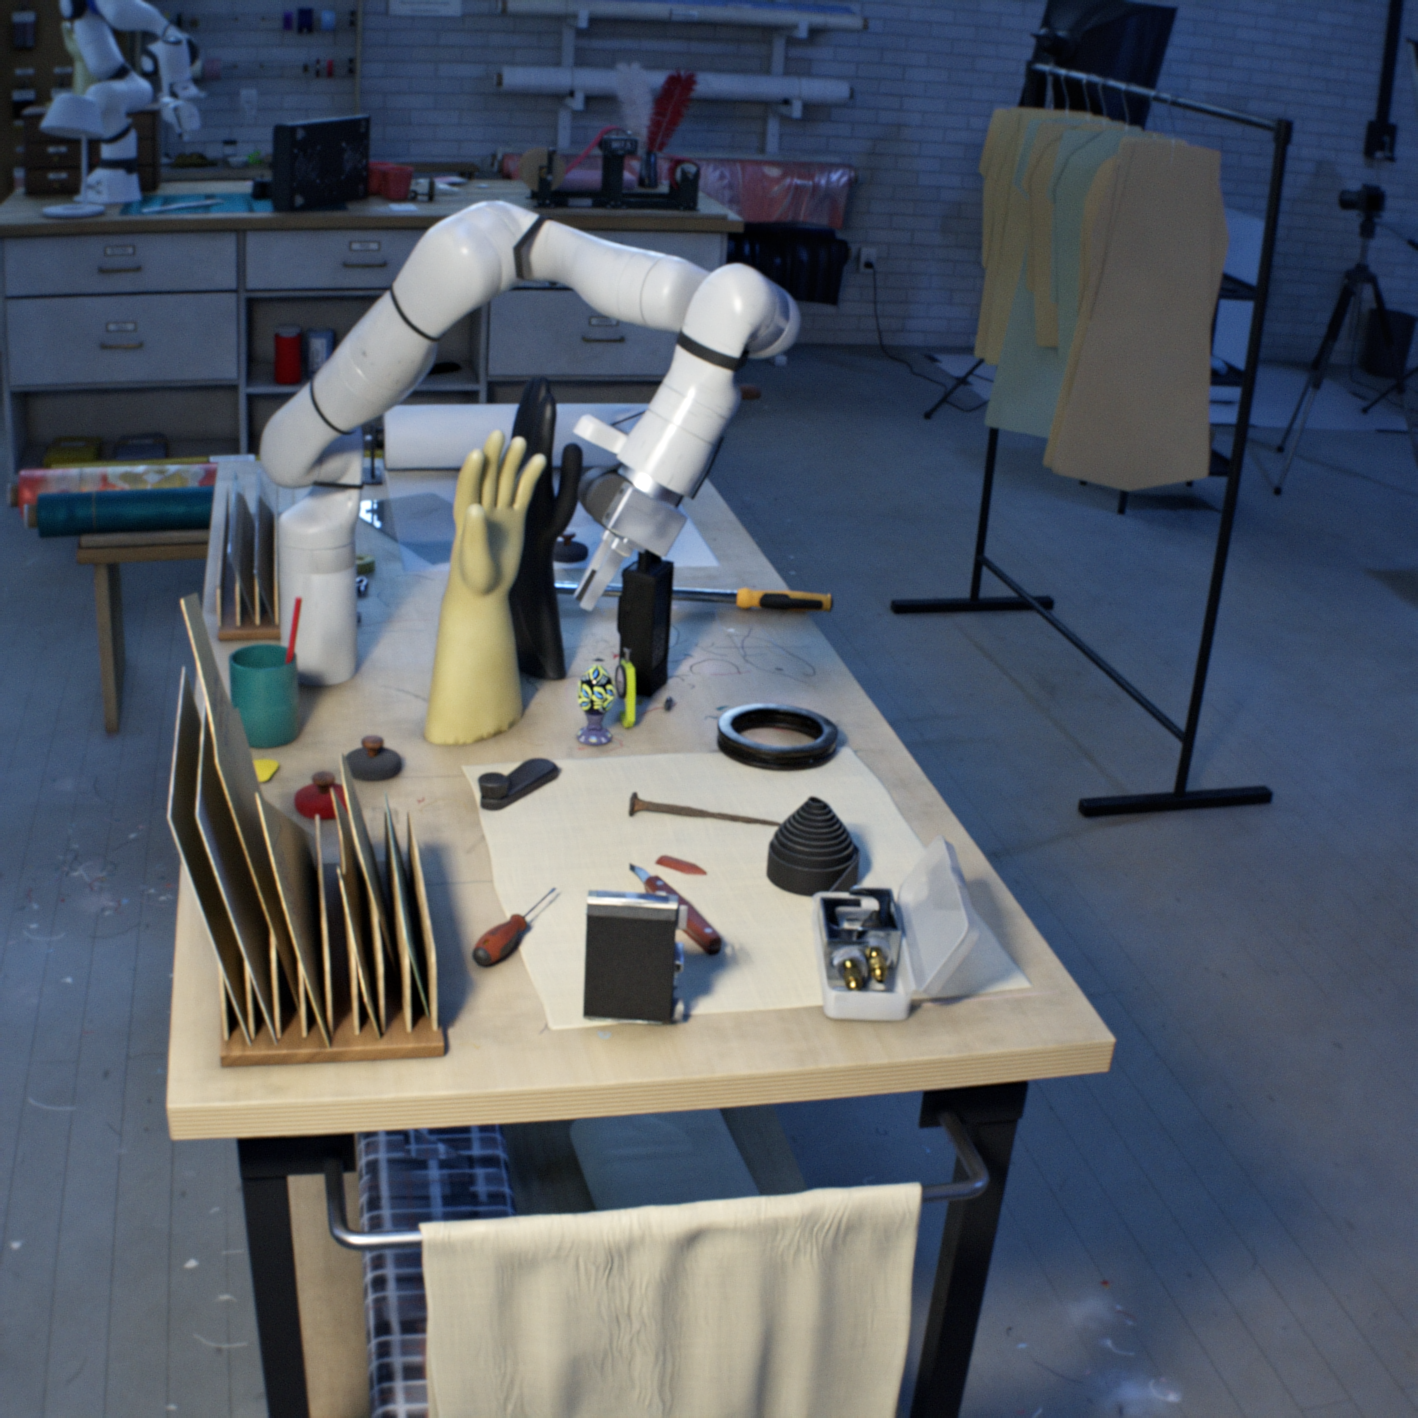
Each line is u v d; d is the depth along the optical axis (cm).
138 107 541.8
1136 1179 283.0
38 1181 263.1
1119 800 402.5
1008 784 413.6
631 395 613.4
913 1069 154.5
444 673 202.9
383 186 561.2
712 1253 149.3
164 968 320.9
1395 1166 287.5
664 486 162.1
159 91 714.0
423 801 191.7
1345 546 599.7
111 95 527.9
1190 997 334.2
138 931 331.6
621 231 552.7
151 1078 290.3
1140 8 652.3
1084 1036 158.4
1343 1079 310.8
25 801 374.9
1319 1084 309.2
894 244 811.7
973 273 825.4
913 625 501.8
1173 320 406.3
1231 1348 246.8
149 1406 223.4
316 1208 228.8
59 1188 262.2
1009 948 171.7
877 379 766.1
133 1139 275.2
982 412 726.8
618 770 201.4
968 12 772.6
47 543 522.8
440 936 167.3
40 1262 246.5
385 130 742.5
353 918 152.3
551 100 752.3
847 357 801.0
